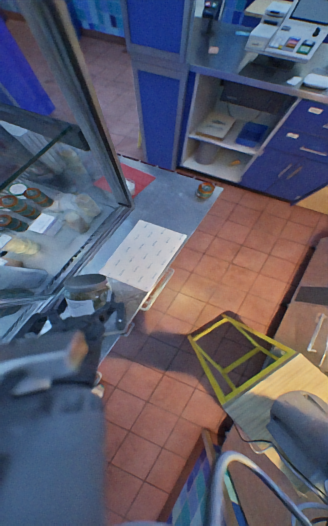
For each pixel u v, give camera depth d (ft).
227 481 2.810
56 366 0.301
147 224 1.726
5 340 1.481
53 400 0.340
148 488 3.486
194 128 4.315
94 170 2.304
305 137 3.269
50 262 1.927
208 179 5.616
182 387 3.979
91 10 6.938
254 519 2.250
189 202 2.162
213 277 4.703
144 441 3.700
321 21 2.419
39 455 0.262
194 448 3.627
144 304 4.505
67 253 1.957
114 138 6.121
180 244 1.664
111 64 7.285
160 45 2.670
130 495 3.457
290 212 5.267
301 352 3.082
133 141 6.080
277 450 1.566
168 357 4.154
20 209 1.946
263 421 1.777
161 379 4.025
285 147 3.586
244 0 5.422
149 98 3.602
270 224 5.153
